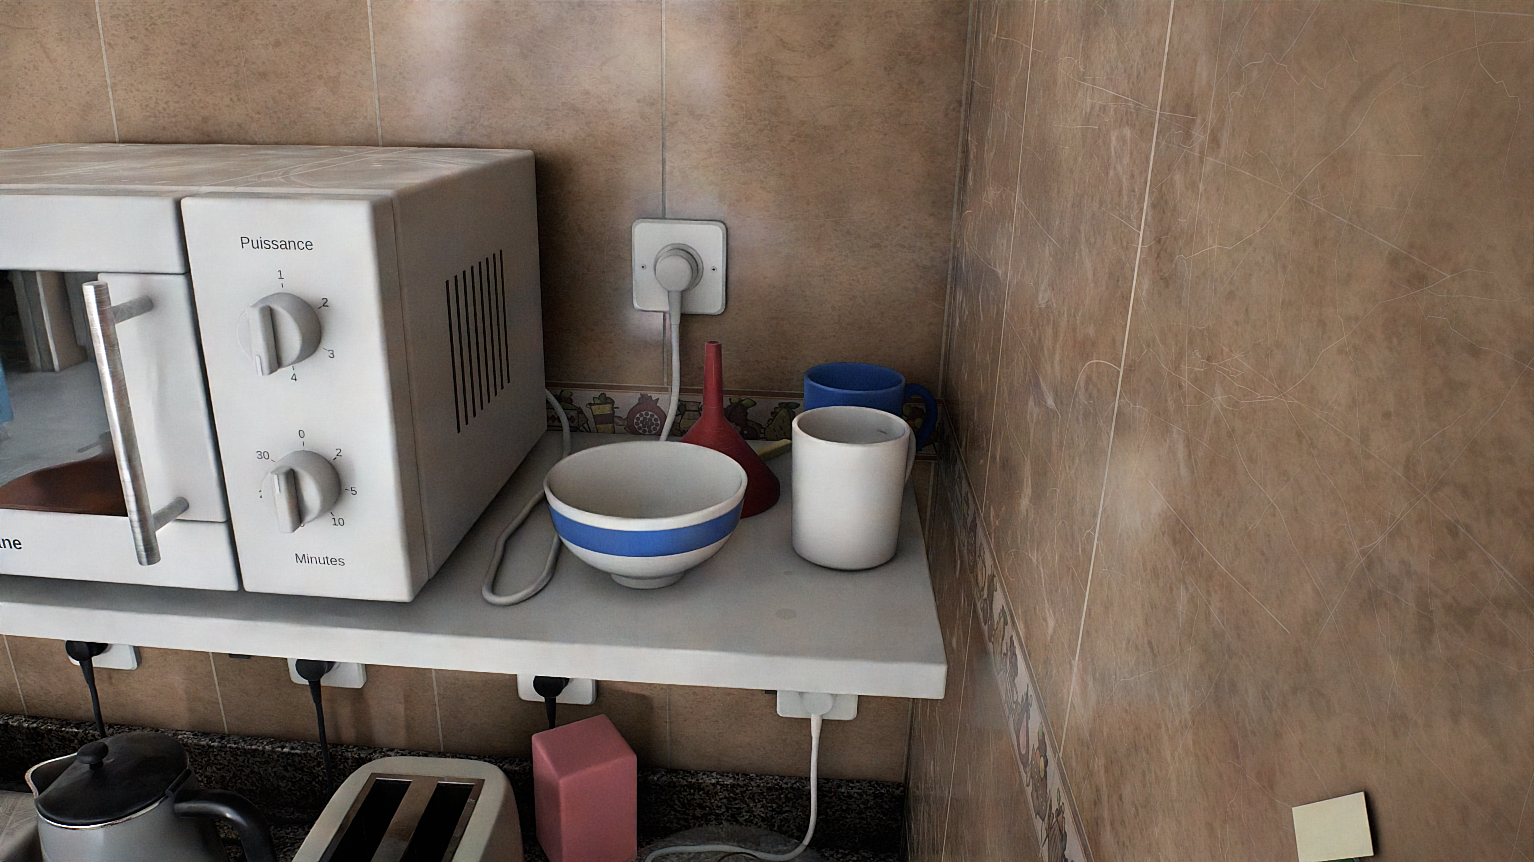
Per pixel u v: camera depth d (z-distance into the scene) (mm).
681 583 674
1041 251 525
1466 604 168
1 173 620
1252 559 256
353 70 843
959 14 800
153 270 547
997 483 623
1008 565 576
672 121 842
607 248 882
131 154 743
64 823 768
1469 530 169
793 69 823
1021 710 519
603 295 897
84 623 618
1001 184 653
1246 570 259
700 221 861
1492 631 161
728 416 928
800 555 708
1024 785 502
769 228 868
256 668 1059
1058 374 477
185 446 582
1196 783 284
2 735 1090
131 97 861
